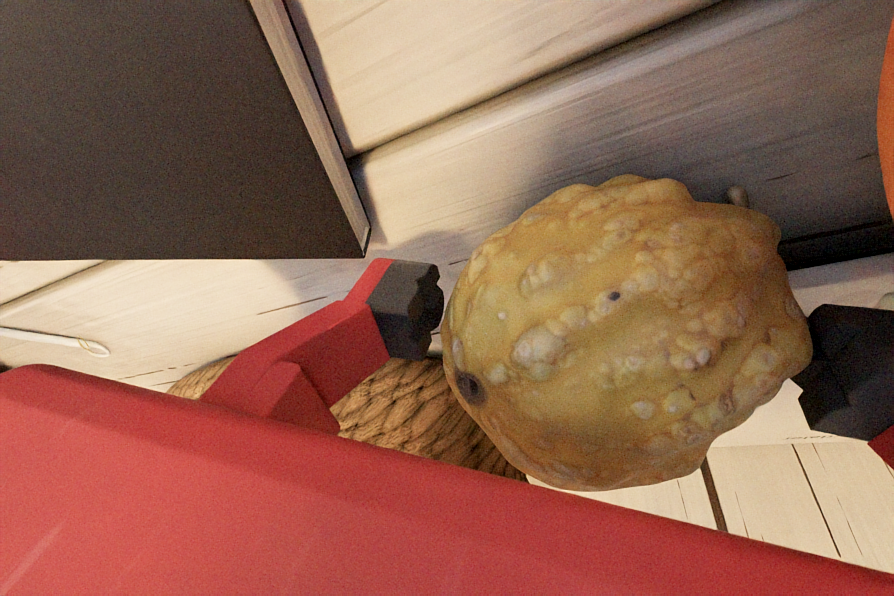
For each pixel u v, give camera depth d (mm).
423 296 84
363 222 103
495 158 86
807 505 255
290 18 63
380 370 157
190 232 93
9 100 65
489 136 82
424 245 113
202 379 171
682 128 78
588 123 78
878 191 90
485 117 81
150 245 98
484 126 82
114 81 61
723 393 58
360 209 99
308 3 62
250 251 99
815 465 264
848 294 94
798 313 64
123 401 53
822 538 245
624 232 61
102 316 160
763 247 59
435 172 90
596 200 68
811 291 93
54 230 94
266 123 67
